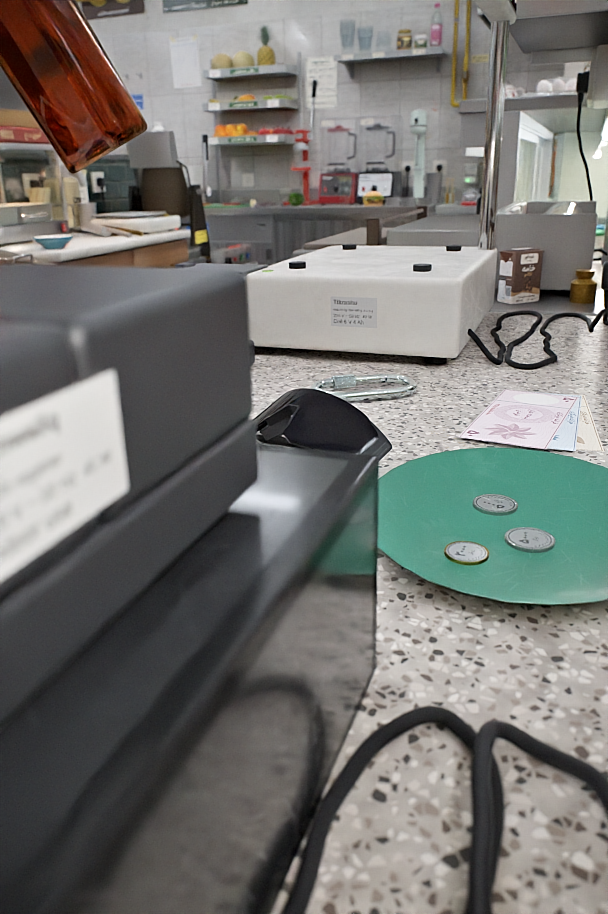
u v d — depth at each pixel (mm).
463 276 809
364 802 265
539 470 530
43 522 151
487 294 1018
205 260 3245
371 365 848
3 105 2880
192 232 3303
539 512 474
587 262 1210
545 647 347
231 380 229
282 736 217
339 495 262
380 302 823
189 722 158
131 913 142
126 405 176
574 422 639
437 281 794
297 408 554
